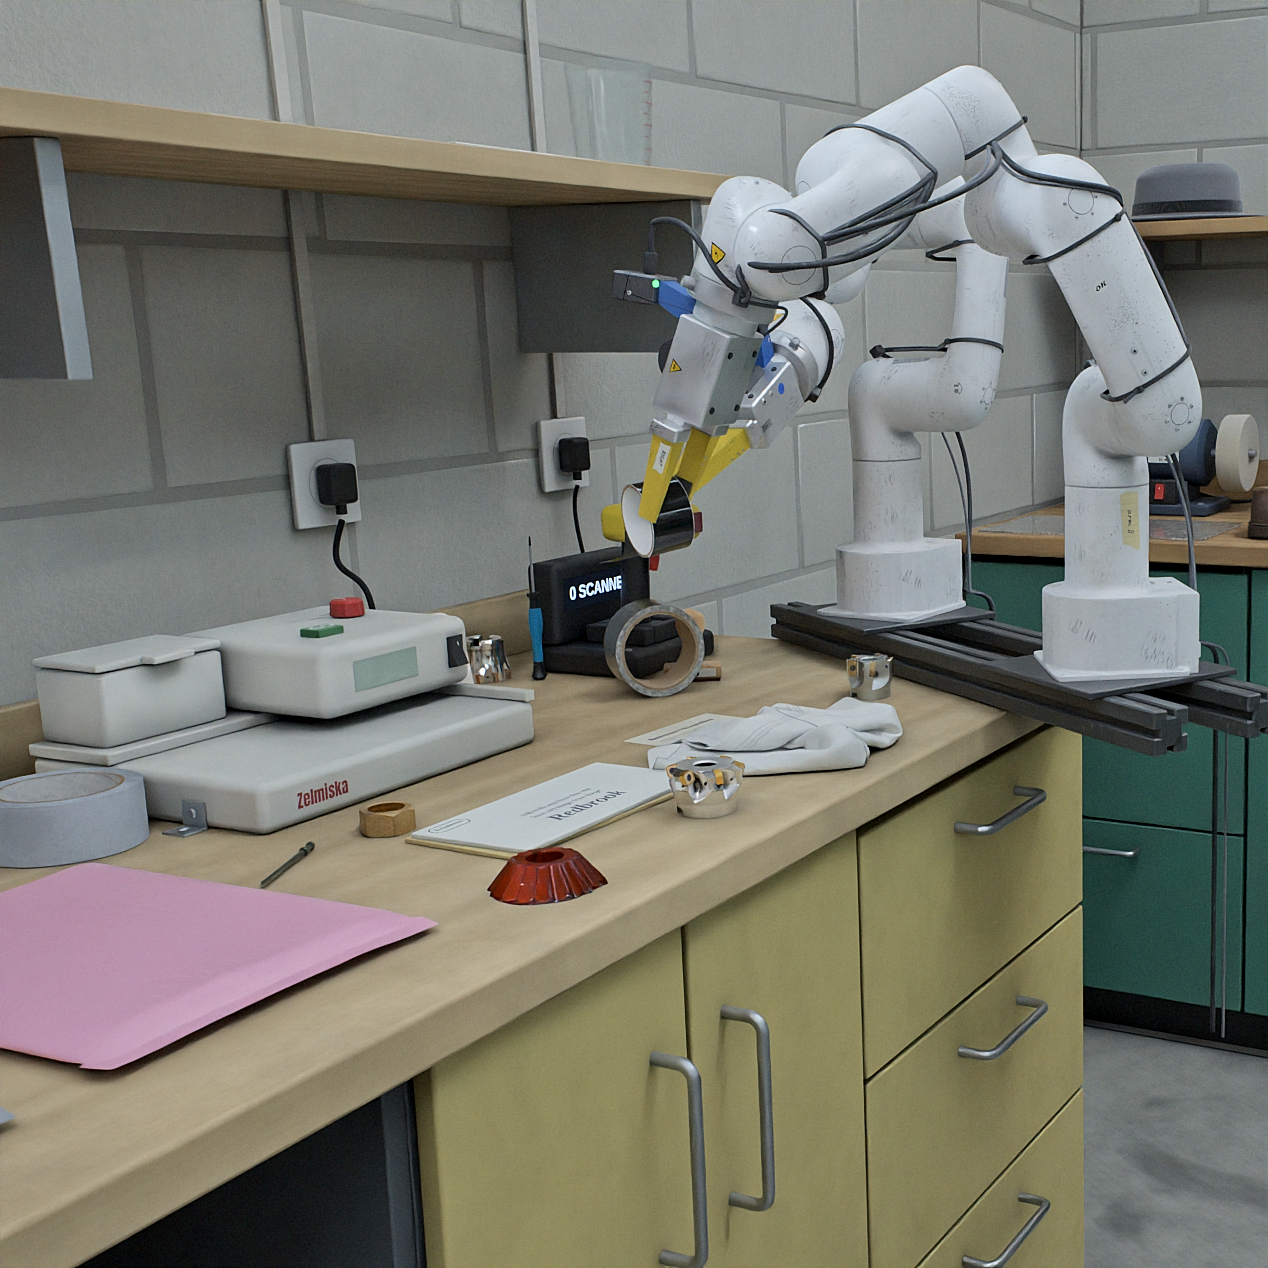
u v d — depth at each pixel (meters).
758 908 1.345
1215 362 3.480
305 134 1.381
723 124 2.384
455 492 1.964
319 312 1.772
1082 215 1.440
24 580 1.509
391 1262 1.047
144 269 1.591
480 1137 1.074
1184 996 3.071
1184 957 3.057
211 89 1.642
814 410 2.654
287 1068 0.930
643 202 1.925
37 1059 0.953
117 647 1.476
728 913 1.307
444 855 1.288
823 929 1.441
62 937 1.092
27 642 1.515
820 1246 1.479
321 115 1.759
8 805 1.280
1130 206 3.495
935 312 2.995
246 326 1.693
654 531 1.533
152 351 1.604
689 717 1.710
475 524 1.997
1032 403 3.401
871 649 1.931
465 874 1.243
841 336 1.811
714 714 1.719
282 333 1.732
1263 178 3.368
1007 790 1.764
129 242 1.577
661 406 1.491
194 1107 0.889
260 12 1.687
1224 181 3.193
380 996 1.024
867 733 1.542
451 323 1.940
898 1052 1.585
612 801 1.390
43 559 1.523
